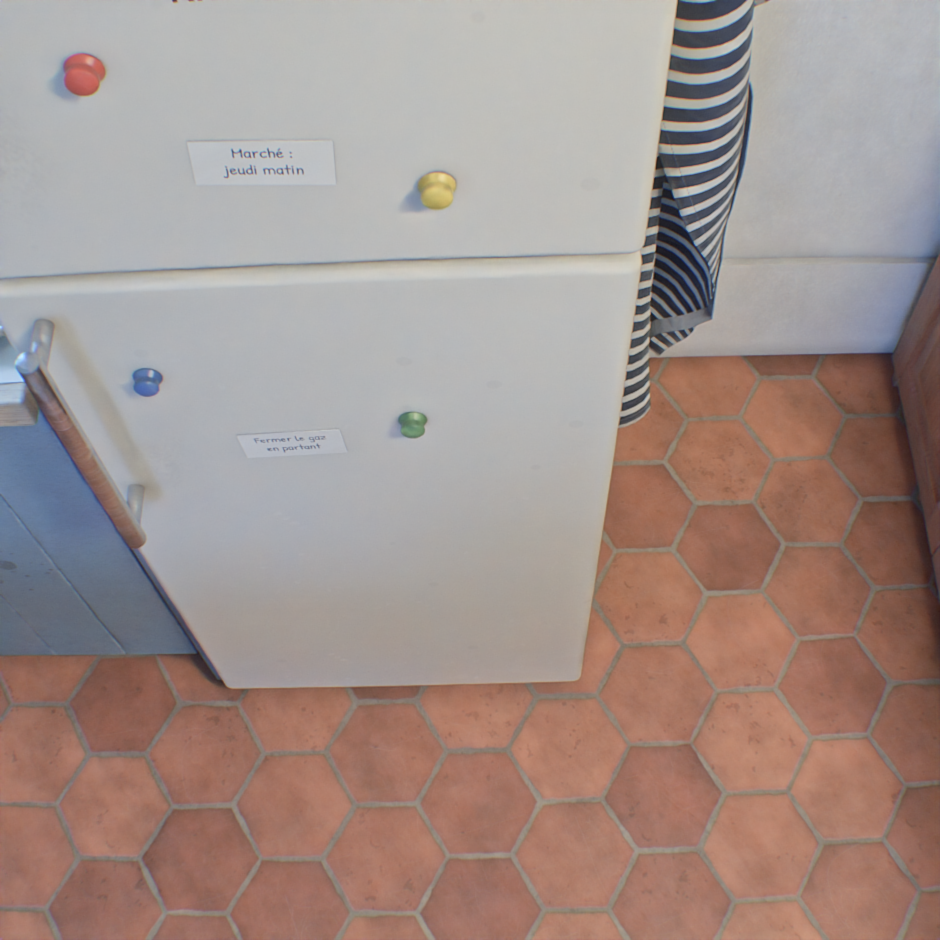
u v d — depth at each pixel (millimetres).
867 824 1809
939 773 1840
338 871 1803
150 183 876
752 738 1877
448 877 1795
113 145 840
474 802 1845
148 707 1925
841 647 1939
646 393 1528
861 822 1811
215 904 1784
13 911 1781
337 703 1921
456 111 821
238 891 1792
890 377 2164
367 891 1788
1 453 1285
